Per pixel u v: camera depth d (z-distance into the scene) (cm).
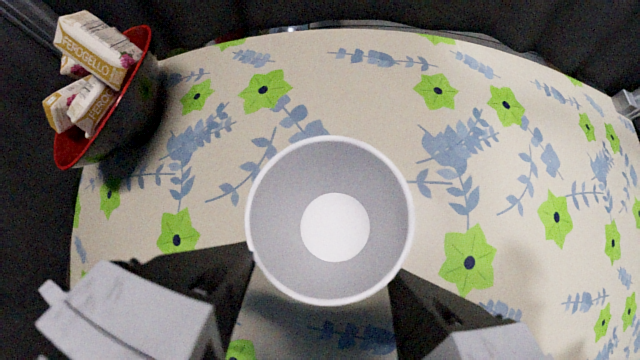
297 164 12.1
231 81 23.9
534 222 15.7
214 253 8.3
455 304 7.2
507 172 17.3
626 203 12.5
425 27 22.5
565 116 17.4
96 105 15.2
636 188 12.2
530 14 14.2
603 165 14.7
